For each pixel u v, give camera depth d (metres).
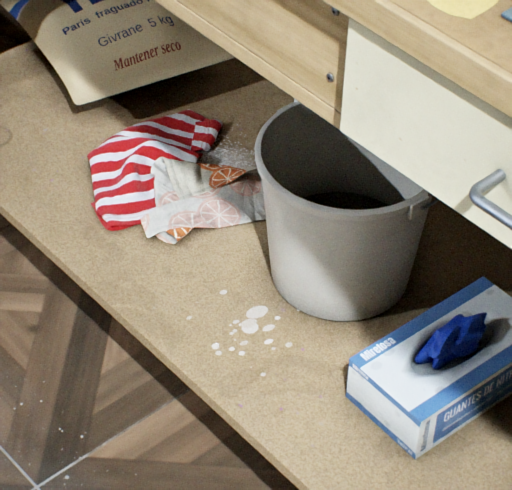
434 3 1.003
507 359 1.599
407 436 1.566
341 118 1.119
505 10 0.998
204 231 1.851
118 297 1.756
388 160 1.096
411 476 1.557
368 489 1.543
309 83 1.165
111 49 1.993
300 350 1.694
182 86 2.090
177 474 1.751
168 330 1.715
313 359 1.684
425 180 1.070
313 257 1.649
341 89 1.134
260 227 1.859
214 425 1.810
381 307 1.727
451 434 1.600
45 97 2.063
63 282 2.000
